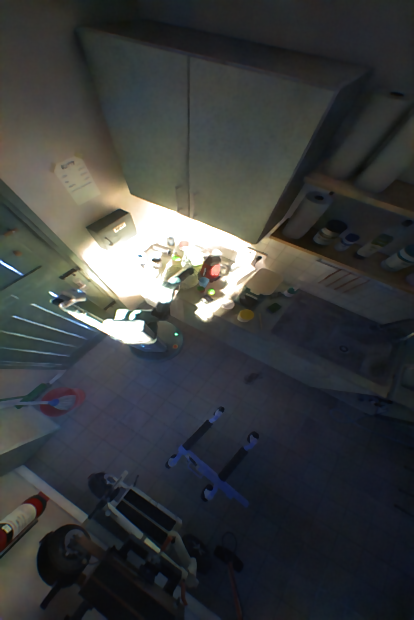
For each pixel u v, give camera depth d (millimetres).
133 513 1403
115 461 1650
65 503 1483
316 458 1740
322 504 1598
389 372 1256
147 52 533
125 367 2007
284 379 2043
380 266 931
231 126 588
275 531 1508
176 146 725
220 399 1919
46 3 523
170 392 1922
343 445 1798
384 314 1325
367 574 1431
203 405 1885
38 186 777
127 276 1680
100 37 554
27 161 703
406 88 547
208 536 1475
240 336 1581
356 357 1466
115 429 1755
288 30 557
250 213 822
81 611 908
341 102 514
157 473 1629
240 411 1880
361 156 613
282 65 501
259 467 1687
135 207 1234
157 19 661
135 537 1062
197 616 1245
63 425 1746
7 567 1012
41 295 1138
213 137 638
